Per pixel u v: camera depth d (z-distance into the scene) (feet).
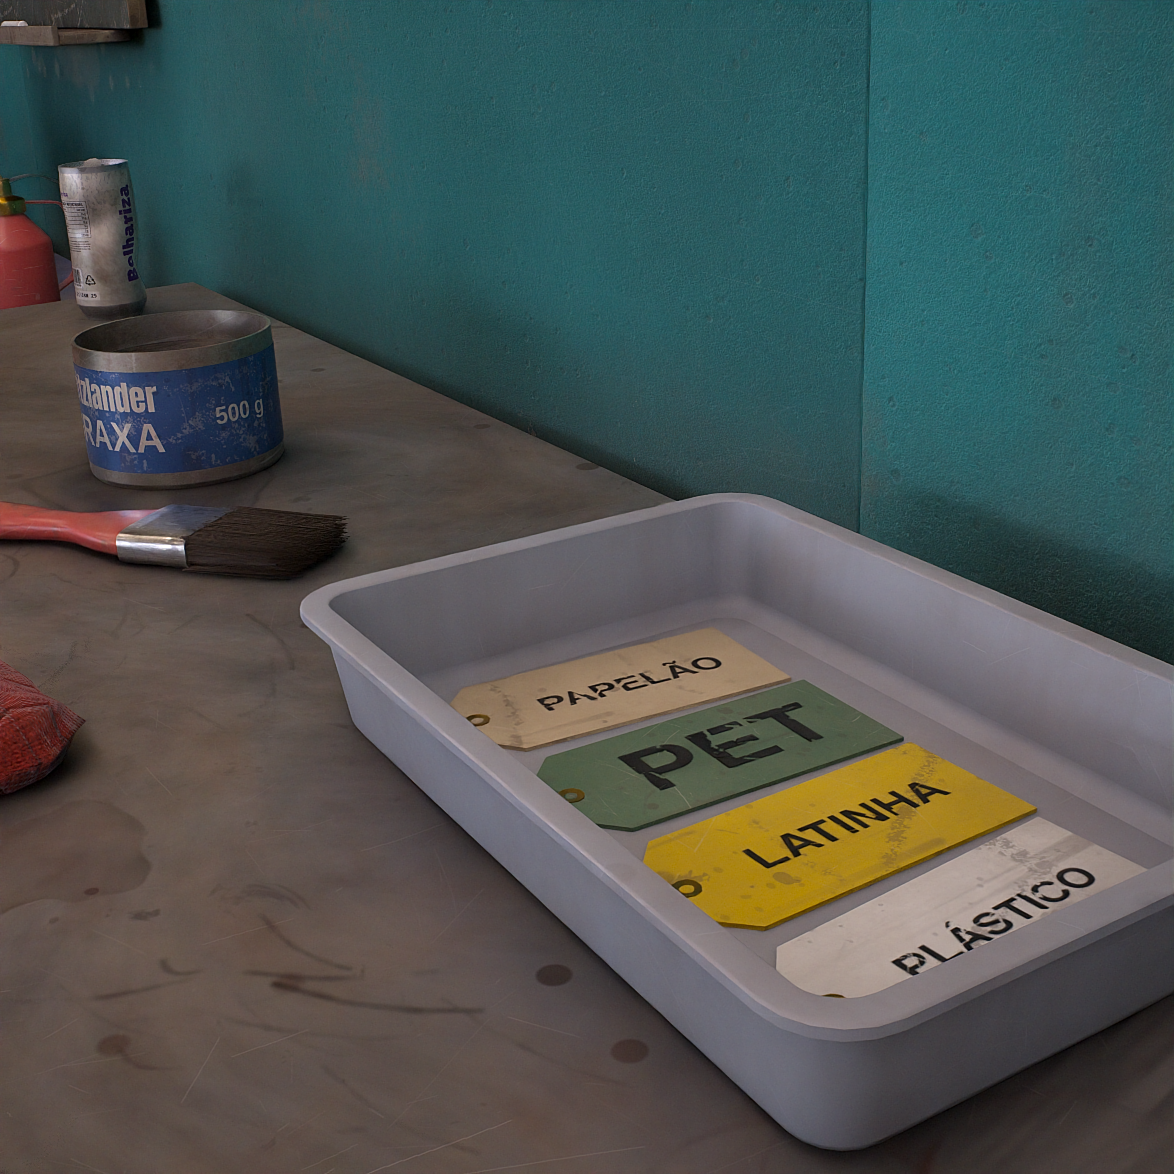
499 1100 1.219
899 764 1.649
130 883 1.536
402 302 3.514
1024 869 1.450
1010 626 1.665
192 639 2.104
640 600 2.013
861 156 2.092
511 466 2.775
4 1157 1.176
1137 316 1.753
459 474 2.744
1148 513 1.803
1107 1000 1.225
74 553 2.444
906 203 2.037
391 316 3.585
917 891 1.424
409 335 3.521
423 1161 1.158
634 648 1.957
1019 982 1.140
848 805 1.574
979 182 1.916
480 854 1.562
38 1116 1.218
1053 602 1.969
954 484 2.079
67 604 2.242
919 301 2.058
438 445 2.917
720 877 1.460
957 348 2.016
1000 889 1.421
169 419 2.679
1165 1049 1.239
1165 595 1.808
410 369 3.558
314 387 3.371
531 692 1.850
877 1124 1.122
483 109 2.981
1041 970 1.150
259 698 1.922
